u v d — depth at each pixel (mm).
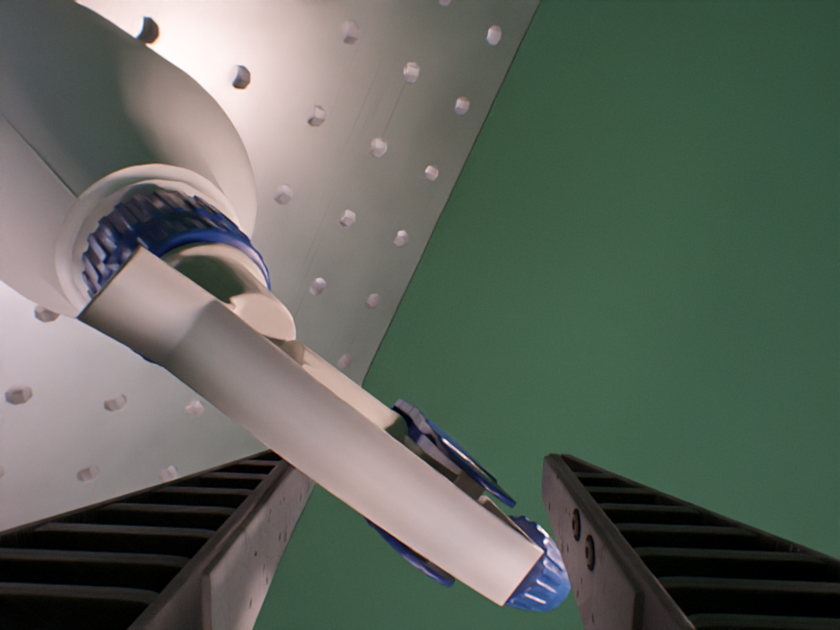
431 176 451
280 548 103
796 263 298
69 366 348
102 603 62
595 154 384
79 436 369
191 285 86
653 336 339
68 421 361
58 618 62
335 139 386
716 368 314
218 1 314
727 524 89
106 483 394
